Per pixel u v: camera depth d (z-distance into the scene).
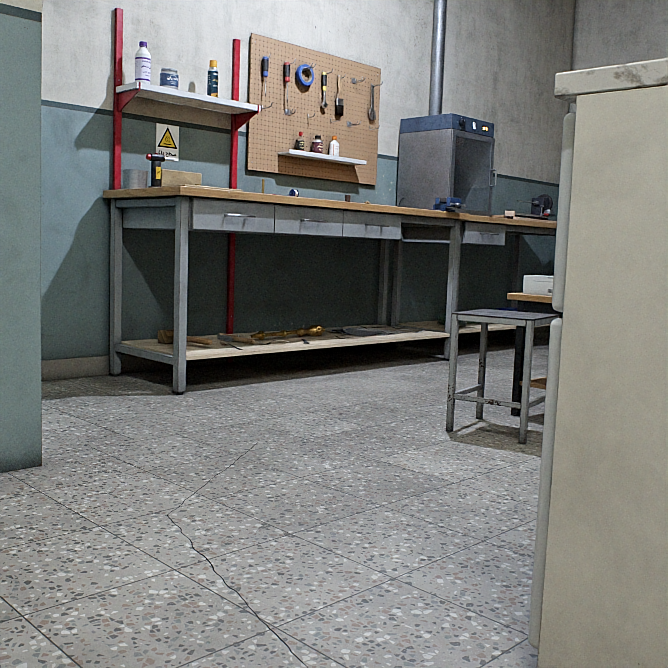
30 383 2.090
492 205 5.692
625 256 1.002
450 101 5.226
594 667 1.060
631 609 1.019
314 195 4.441
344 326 4.724
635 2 5.890
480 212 4.812
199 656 1.180
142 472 2.113
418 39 4.934
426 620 1.324
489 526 1.794
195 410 2.922
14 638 1.208
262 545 1.631
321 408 3.044
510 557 1.613
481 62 5.426
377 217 3.907
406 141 4.788
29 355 2.081
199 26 3.790
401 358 4.530
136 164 3.628
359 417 2.907
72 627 1.251
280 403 3.111
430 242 4.861
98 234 3.529
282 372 3.874
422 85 5.007
